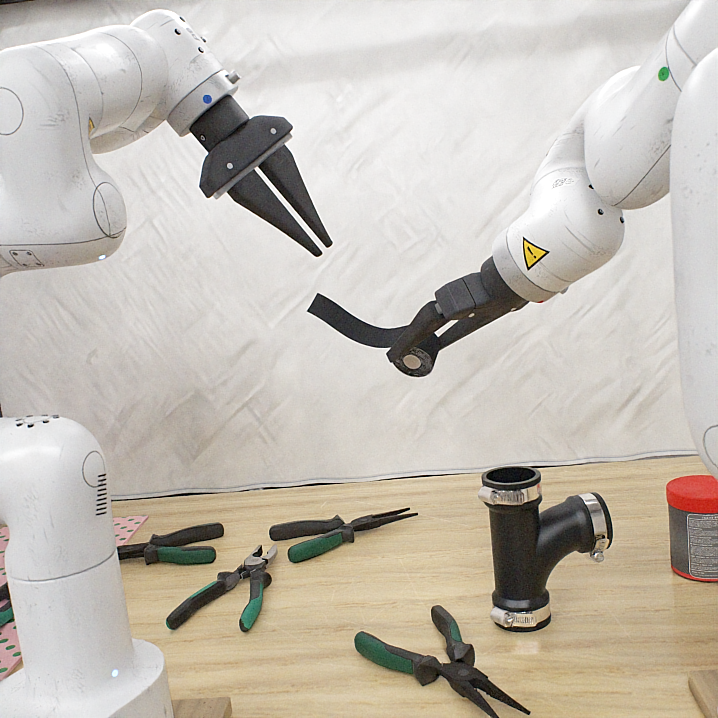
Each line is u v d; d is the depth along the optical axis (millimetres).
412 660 767
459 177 1260
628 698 707
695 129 481
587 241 709
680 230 503
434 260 1286
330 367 1327
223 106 817
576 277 745
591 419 1319
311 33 1242
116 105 675
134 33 717
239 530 1196
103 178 651
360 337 911
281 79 1258
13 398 1375
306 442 1363
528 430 1333
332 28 1241
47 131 604
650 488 1188
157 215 1310
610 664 760
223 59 1255
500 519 822
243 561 1084
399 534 1118
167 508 1326
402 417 1339
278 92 1263
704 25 566
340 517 1147
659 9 1202
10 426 610
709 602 852
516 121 1243
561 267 732
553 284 751
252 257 1306
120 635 636
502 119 1246
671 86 597
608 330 1284
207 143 829
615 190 659
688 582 899
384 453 1350
